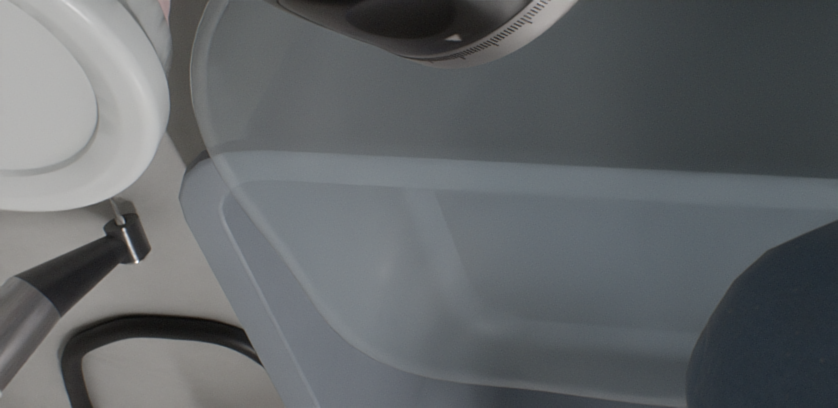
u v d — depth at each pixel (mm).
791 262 133
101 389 732
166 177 619
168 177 619
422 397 611
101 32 402
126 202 635
